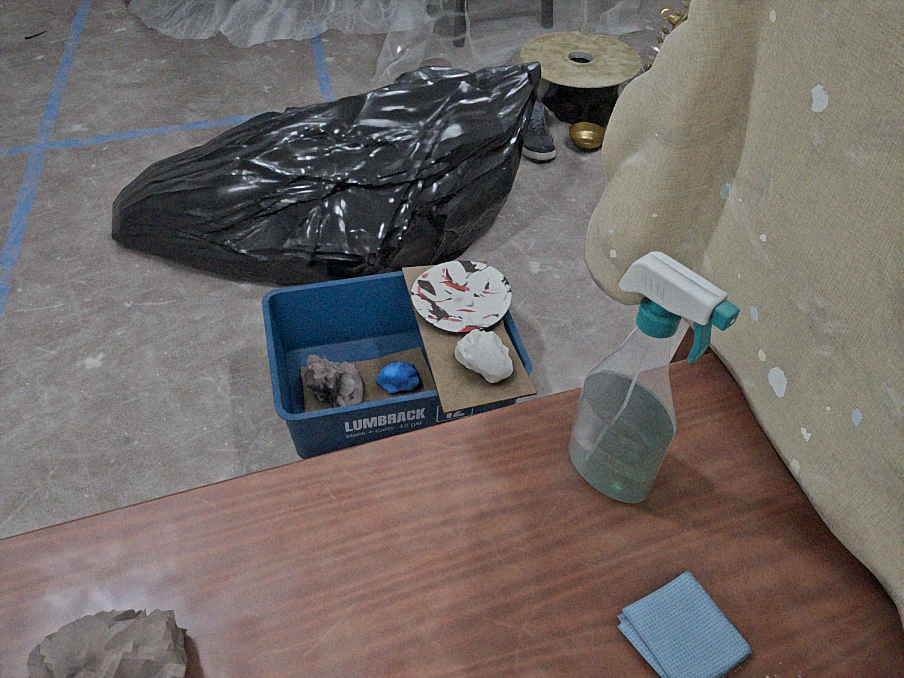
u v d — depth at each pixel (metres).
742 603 0.706
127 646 0.590
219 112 2.603
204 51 2.881
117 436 1.700
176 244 1.992
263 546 0.724
